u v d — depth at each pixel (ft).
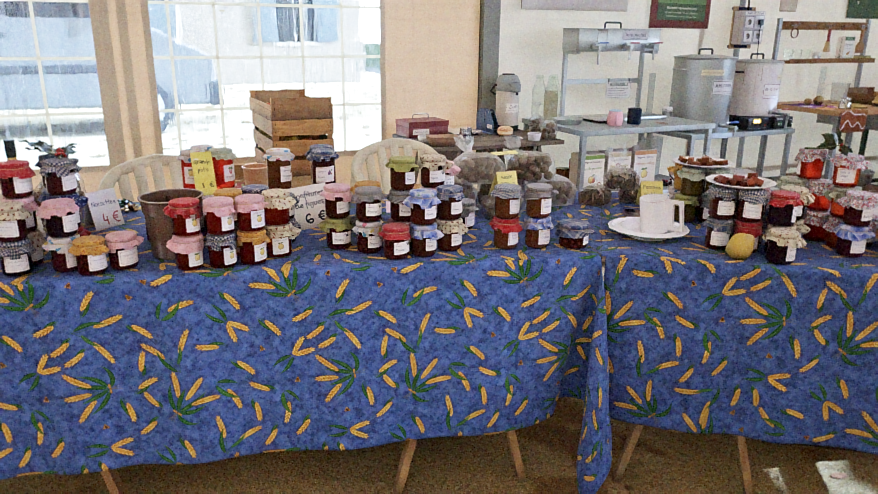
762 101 15.225
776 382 6.227
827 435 6.322
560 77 14.891
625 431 8.101
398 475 6.936
